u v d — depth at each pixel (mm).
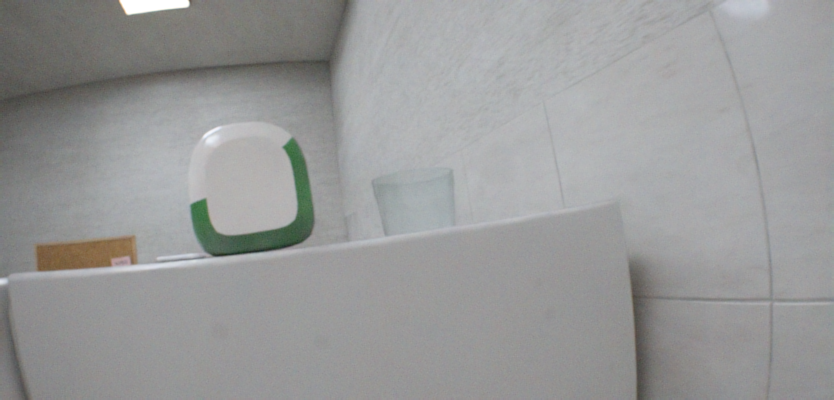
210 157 294
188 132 2173
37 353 152
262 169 316
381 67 1363
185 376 198
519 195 641
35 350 152
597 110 453
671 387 351
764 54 235
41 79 1604
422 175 1065
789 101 220
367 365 247
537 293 308
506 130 658
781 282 236
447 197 921
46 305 164
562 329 312
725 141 291
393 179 1341
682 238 348
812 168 206
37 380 147
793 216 226
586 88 466
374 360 249
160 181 2054
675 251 357
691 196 335
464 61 775
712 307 309
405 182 1213
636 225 411
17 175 1586
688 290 340
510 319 294
